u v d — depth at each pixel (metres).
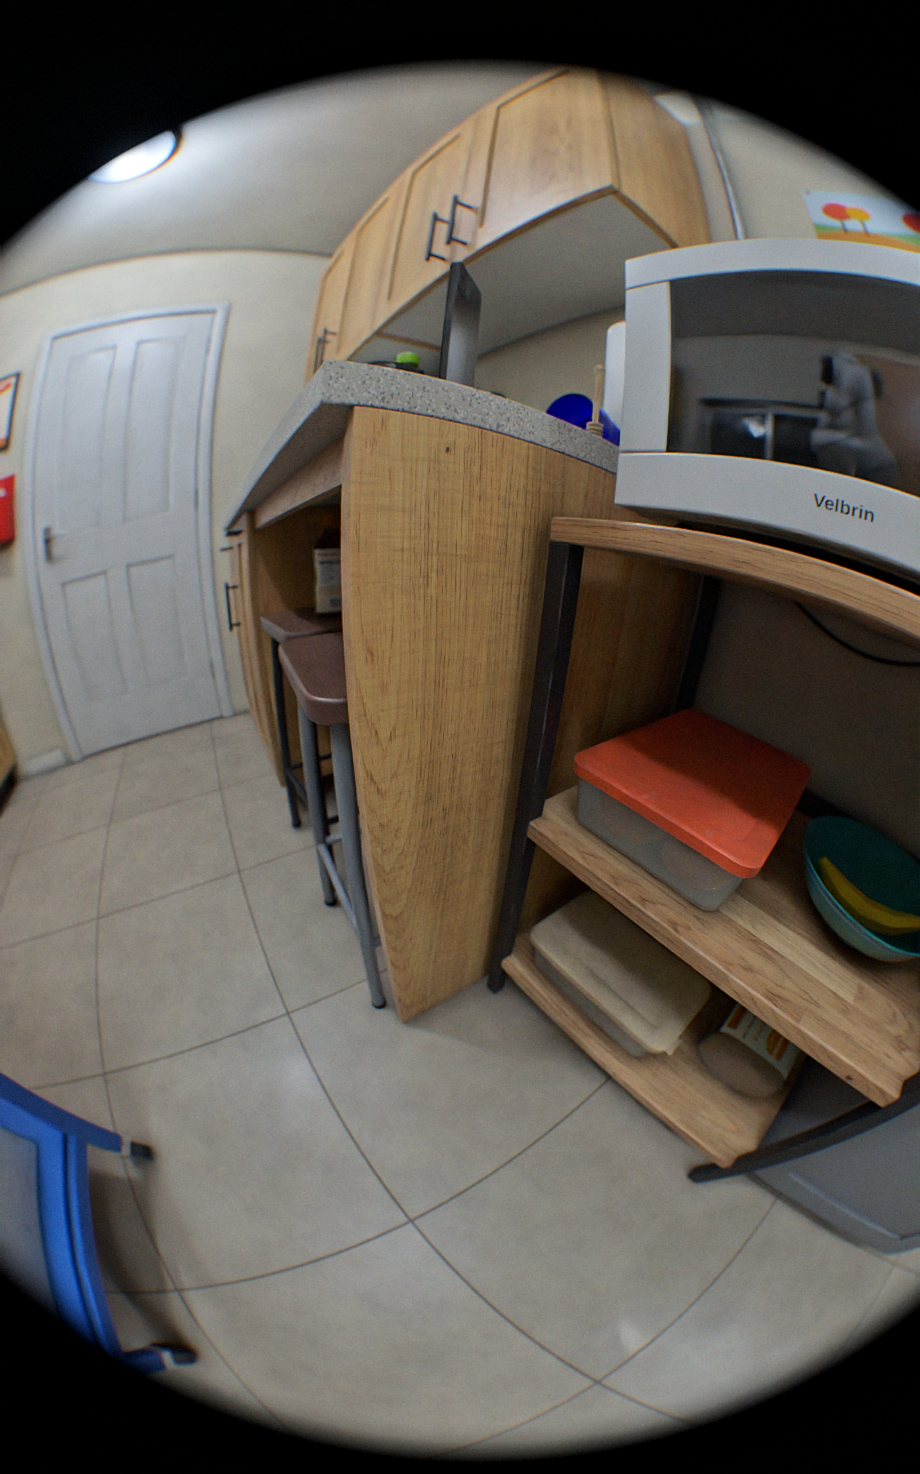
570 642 0.379
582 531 0.302
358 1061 0.560
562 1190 0.370
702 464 0.204
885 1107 0.133
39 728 1.069
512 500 0.313
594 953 0.563
